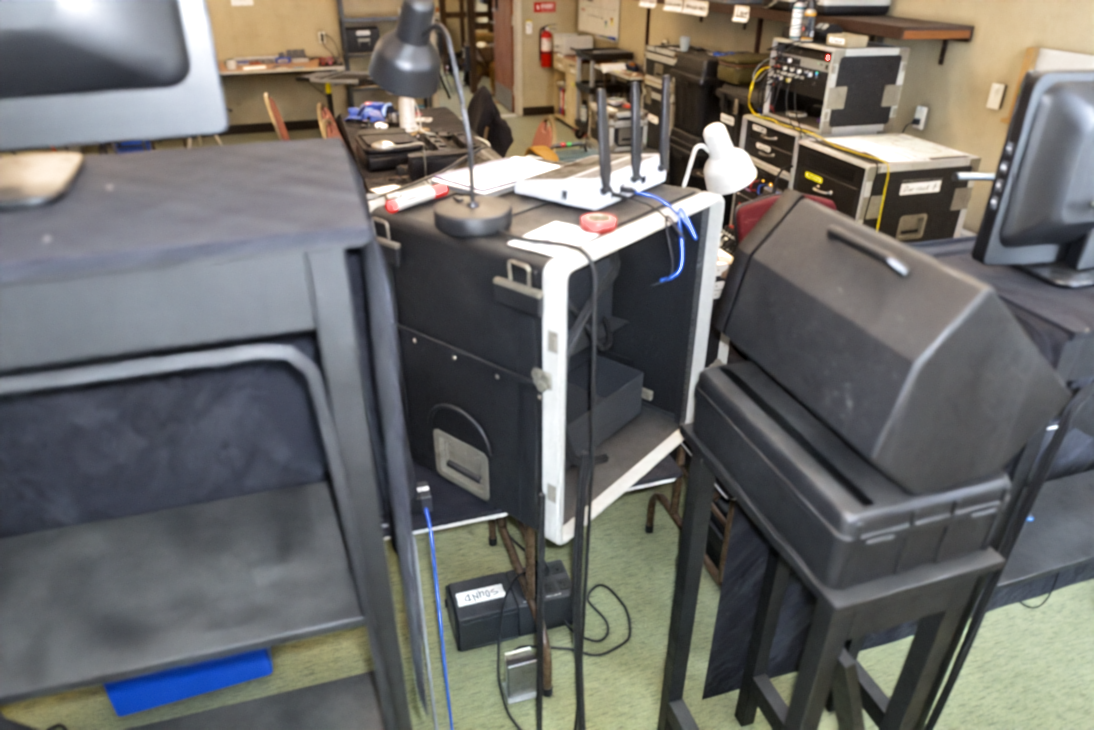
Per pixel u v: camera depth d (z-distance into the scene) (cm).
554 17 848.9
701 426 133.9
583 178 138.2
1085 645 212.1
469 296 130.4
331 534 115.6
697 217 153.1
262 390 118.8
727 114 465.7
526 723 191.5
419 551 246.6
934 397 92.4
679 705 173.7
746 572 172.9
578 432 158.3
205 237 67.6
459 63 1228.1
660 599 228.6
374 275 75.9
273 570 108.8
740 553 168.9
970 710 194.0
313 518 118.8
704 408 131.7
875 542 99.5
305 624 100.1
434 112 524.6
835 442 112.5
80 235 68.2
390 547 248.2
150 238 67.4
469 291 129.9
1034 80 111.9
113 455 116.1
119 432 114.9
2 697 89.6
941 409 93.9
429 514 151.1
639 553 246.1
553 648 211.2
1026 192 118.9
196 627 99.4
